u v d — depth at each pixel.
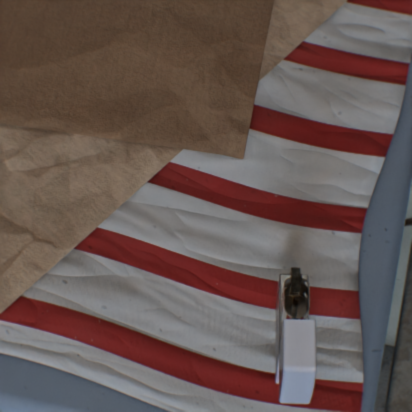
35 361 0.539
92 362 0.537
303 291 0.507
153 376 0.533
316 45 0.621
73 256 0.564
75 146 0.593
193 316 0.548
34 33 0.626
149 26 0.627
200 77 0.610
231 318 0.547
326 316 0.546
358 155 0.587
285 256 0.561
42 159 0.590
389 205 0.575
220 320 0.546
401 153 0.589
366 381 0.532
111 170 0.585
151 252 0.564
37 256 0.562
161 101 0.603
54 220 0.572
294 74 0.612
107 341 0.542
